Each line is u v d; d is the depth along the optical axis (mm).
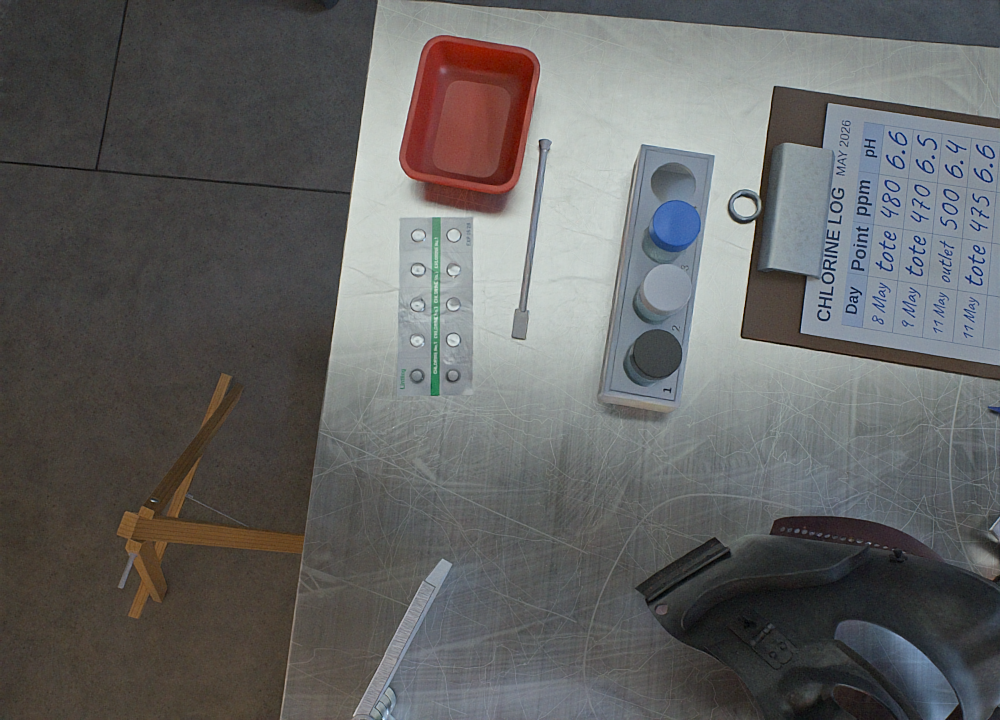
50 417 1310
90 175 1370
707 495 480
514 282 502
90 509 1286
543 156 507
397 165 515
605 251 504
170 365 1318
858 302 490
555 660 468
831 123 508
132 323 1330
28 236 1357
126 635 1256
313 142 1369
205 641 1251
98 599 1265
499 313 499
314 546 481
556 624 471
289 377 1310
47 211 1362
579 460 485
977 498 476
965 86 514
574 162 513
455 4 531
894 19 1377
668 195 504
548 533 479
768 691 375
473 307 500
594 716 463
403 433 490
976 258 493
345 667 470
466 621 472
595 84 520
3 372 1323
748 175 509
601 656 468
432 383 493
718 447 484
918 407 485
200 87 1389
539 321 498
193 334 1325
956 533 473
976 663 364
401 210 511
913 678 462
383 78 524
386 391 494
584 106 518
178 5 1413
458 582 476
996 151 502
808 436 484
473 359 495
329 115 1376
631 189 505
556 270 503
